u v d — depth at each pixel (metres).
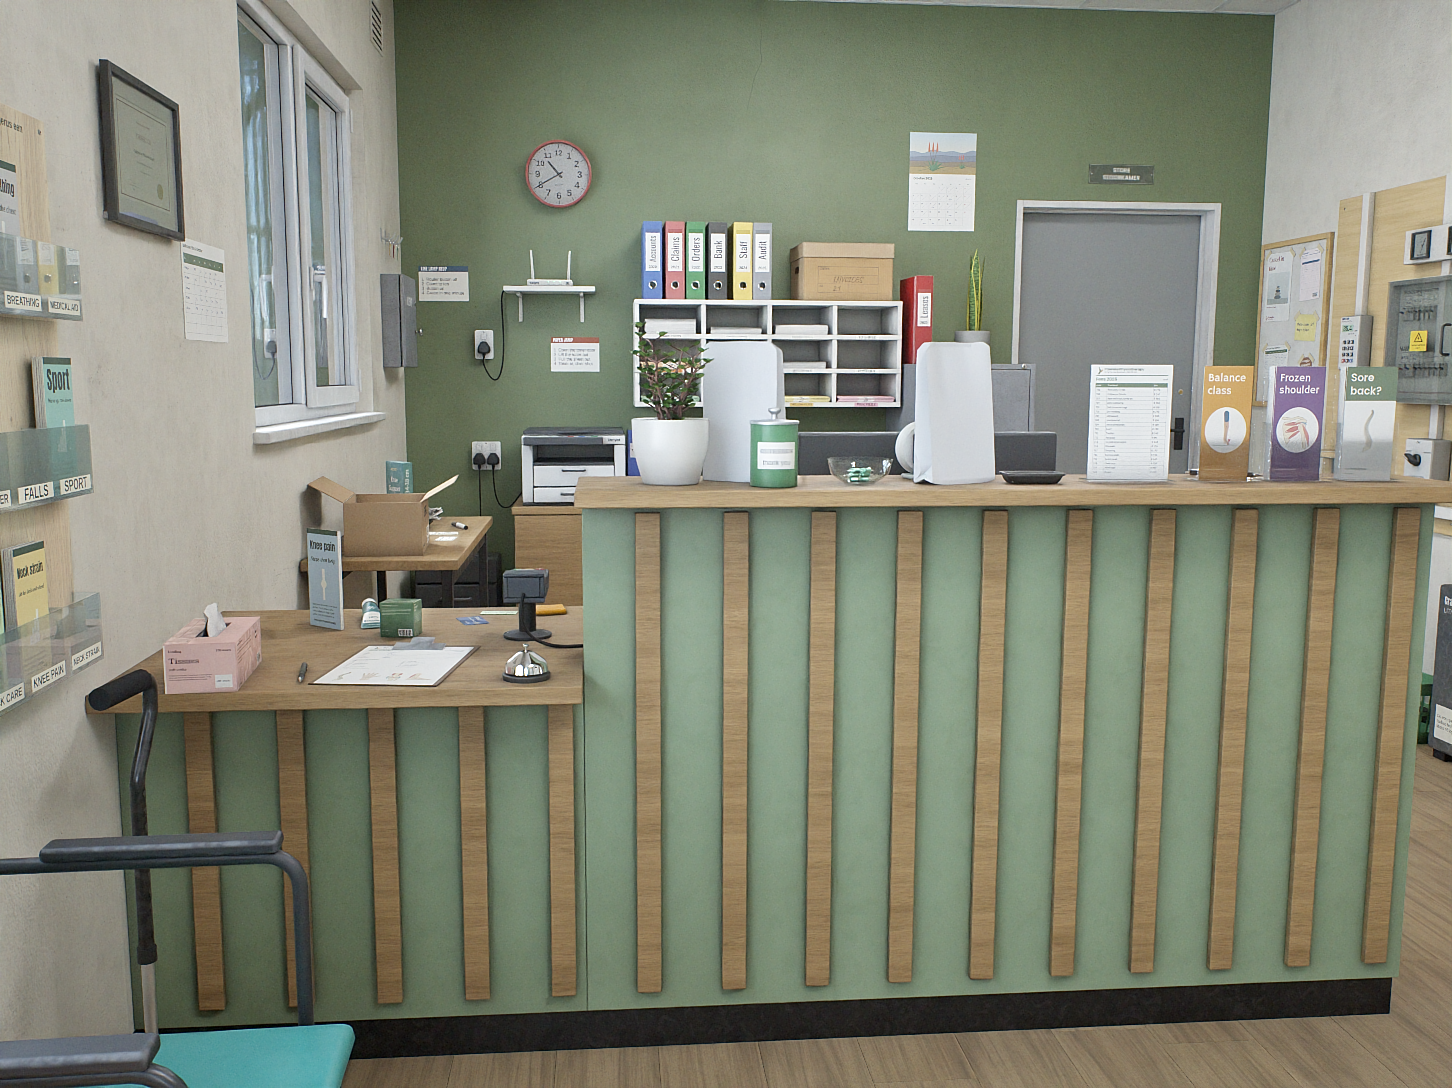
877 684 2.335
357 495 3.855
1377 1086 2.267
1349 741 2.434
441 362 5.435
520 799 2.303
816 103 5.432
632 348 5.499
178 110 2.503
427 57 5.267
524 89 5.318
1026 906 2.419
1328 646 2.388
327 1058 1.429
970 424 2.278
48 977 1.951
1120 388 2.281
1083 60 5.510
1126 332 5.799
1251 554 2.350
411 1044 2.351
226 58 2.911
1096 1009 2.466
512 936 2.336
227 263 2.905
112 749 2.209
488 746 2.285
